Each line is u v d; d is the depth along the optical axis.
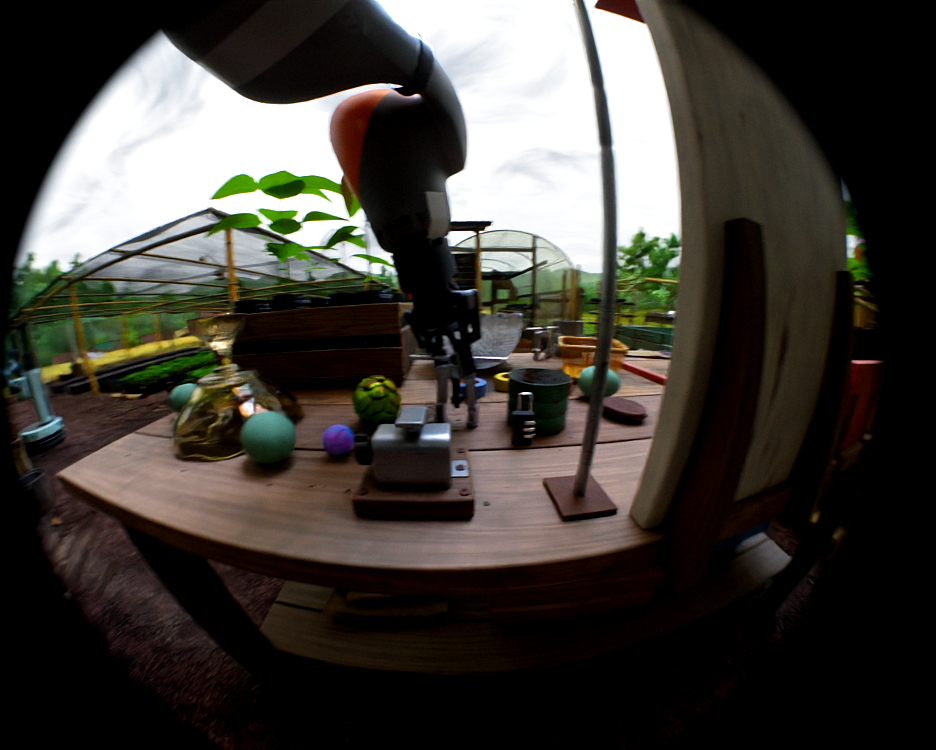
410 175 0.233
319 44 0.095
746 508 0.147
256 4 0.055
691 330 0.124
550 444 0.294
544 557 0.152
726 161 0.090
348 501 0.211
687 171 0.104
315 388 0.535
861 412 0.136
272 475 0.241
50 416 1.251
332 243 0.562
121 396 2.688
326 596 0.588
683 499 0.139
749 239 0.090
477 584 0.153
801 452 0.142
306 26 0.080
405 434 0.199
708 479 0.121
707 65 0.070
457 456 0.245
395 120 0.204
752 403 0.104
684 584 0.124
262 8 0.059
